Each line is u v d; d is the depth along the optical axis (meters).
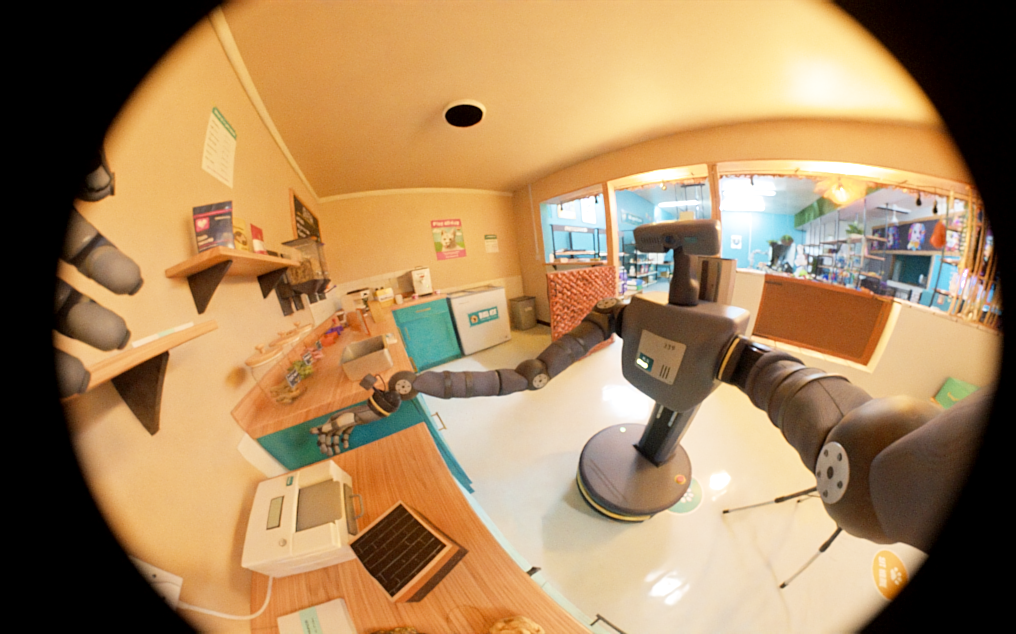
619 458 0.750
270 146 0.325
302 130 0.420
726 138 0.699
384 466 0.345
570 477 0.898
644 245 0.369
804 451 0.056
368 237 1.806
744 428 0.870
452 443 1.185
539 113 0.899
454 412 1.493
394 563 0.117
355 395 0.434
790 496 0.235
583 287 1.760
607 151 1.456
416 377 0.389
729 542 0.316
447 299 2.223
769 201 3.164
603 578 0.360
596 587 0.327
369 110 0.535
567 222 3.626
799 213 2.932
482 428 1.318
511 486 0.874
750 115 0.423
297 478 0.195
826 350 0.669
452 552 0.157
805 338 0.820
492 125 1.007
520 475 0.941
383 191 1.708
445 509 0.263
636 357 0.494
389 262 2.045
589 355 2.114
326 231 1.483
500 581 0.139
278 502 0.129
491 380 0.449
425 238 2.227
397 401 0.346
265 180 0.391
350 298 1.565
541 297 3.109
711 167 0.919
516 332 3.099
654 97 0.599
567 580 0.376
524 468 0.985
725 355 0.281
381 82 0.370
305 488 0.189
